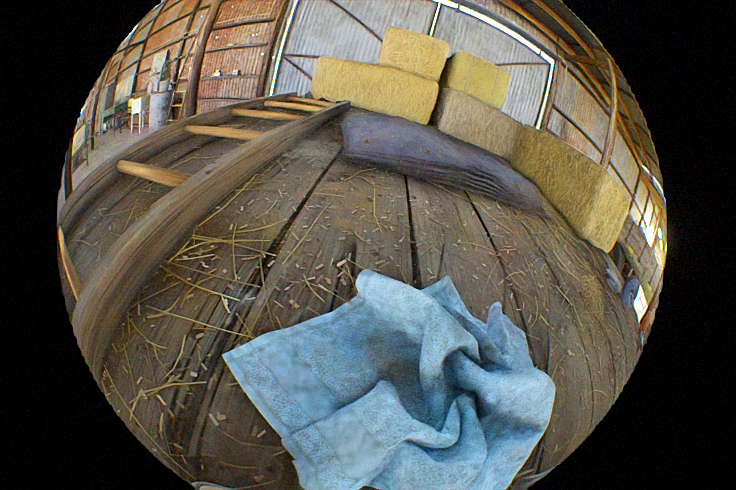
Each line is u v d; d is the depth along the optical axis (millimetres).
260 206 365
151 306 170
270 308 229
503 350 187
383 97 1497
